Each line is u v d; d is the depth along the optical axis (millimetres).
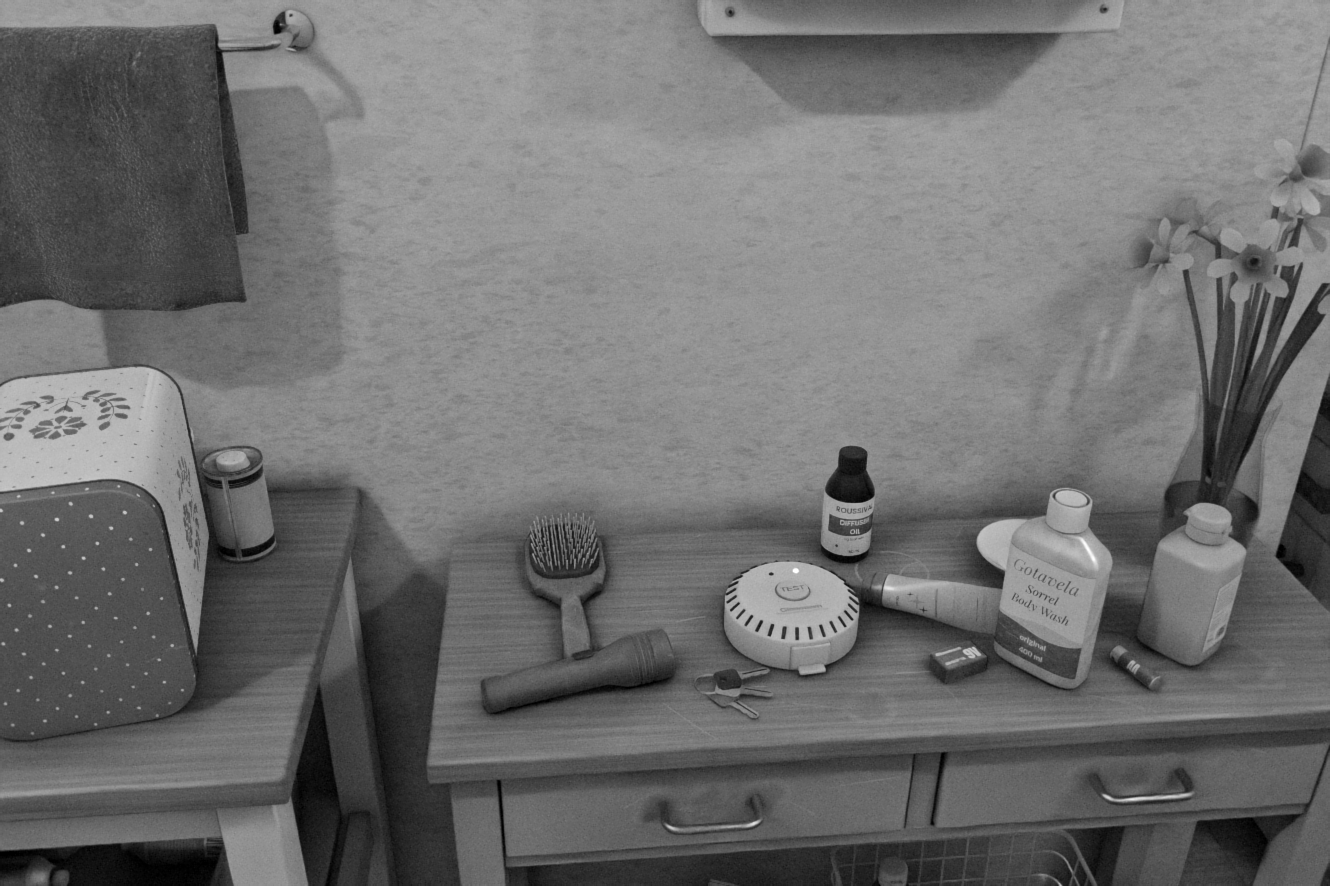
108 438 896
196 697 945
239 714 928
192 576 967
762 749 992
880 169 1130
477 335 1171
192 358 1155
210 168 991
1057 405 1270
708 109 1088
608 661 1030
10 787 858
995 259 1184
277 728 914
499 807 1017
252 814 902
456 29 1035
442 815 1463
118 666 887
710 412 1235
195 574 985
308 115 1058
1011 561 1043
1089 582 994
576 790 1013
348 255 1121
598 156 1099
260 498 1096
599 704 1031
